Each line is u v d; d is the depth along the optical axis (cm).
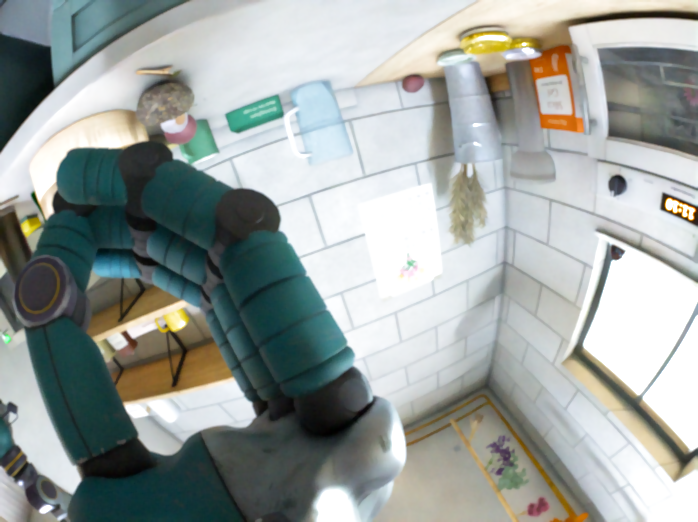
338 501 5.6
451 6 19.7
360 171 82.2
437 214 95.7
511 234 105.1
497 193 98.7
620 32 9.3
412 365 129.5
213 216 9.0
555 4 13.1
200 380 75.8
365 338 112.4
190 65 21.1
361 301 103.4
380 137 78.9
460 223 78.0
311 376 7.9
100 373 6.7
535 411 110.1
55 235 6.9
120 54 12.4
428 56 44.4
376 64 46.5
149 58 15.0
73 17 8.1
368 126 76.5
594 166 26.8
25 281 5.0
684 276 25.0
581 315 74.0
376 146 79.9
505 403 144.2
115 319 63.2
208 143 48.6
